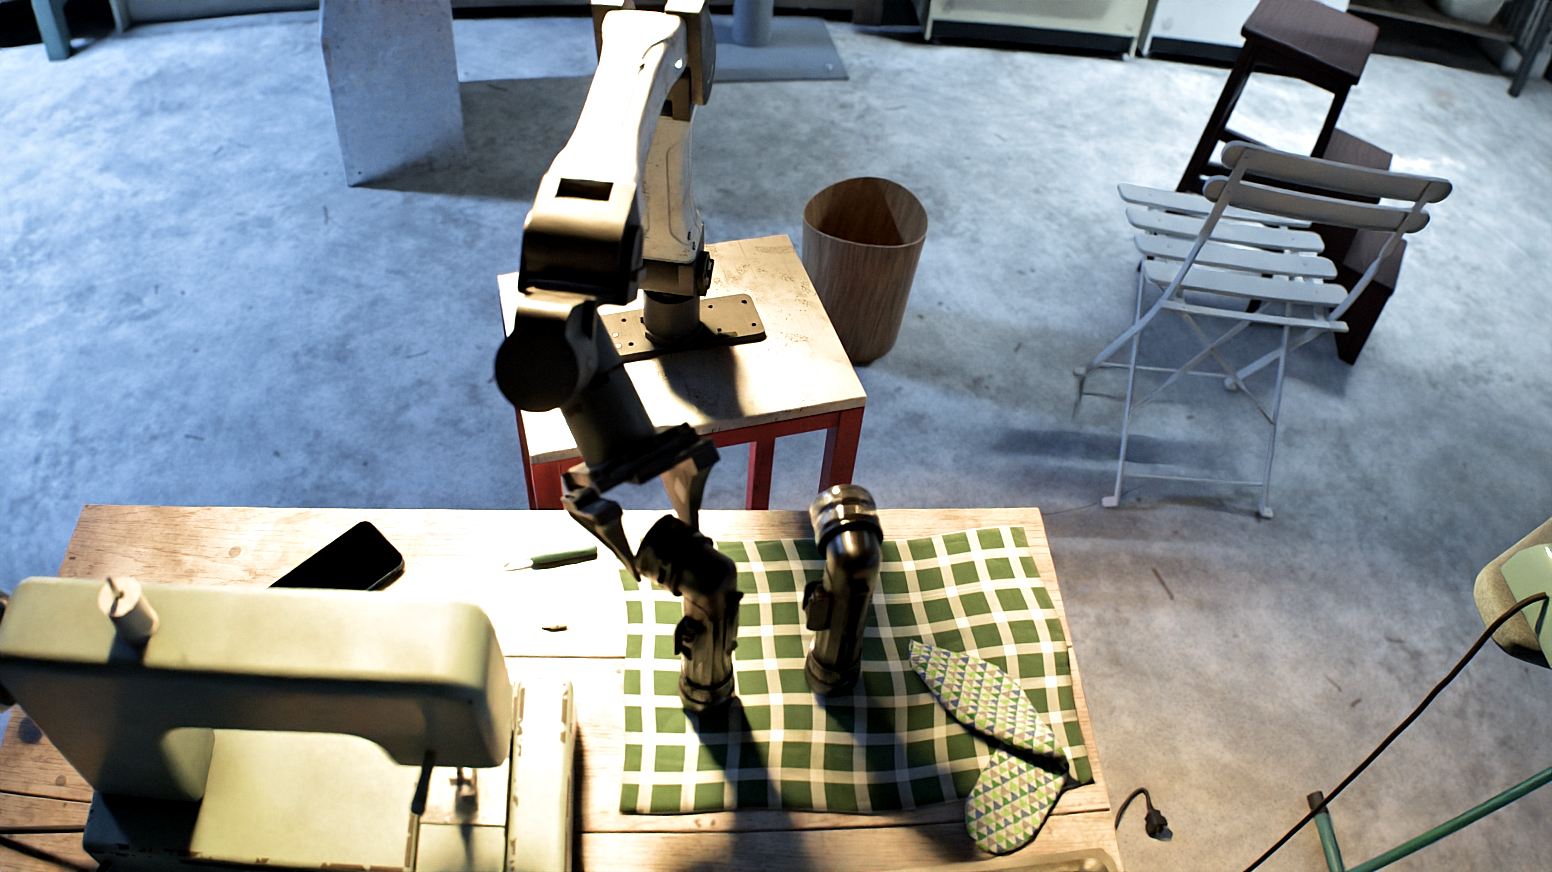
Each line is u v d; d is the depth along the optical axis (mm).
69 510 1933
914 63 3241
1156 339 2465
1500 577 922
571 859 828
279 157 2748
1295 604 1983
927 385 2311
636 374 1212
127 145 2780
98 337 2259
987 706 954
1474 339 2582
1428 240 2871
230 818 776
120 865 763
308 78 3029
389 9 2367
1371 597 2002
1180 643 1914
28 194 2618
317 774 811
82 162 2722
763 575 1047
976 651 1005
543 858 785
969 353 2386
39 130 2835
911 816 892
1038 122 3065
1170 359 2422
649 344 1231
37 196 2612
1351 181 1557
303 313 2345
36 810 812
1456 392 2433
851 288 2179
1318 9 2215
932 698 969
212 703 655
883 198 2293
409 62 2484
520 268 765
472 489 2049
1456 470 2253
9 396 2120
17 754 844
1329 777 1735
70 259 2438
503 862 780
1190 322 2055
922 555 1074
